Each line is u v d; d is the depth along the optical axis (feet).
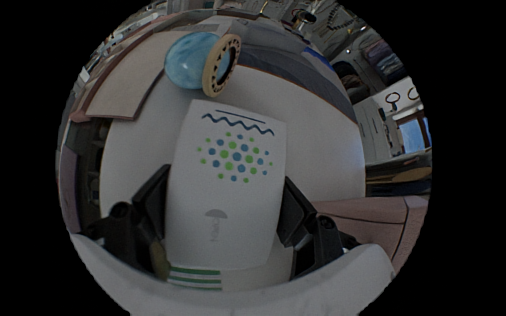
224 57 0.208
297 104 0.417
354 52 1.718
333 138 0.454
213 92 0.270
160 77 0.289
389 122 1.918
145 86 0.247
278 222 0.223
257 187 0.210
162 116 0.281
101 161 0.197
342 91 0.626
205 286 0.228
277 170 0.226
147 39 0.206
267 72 0.405
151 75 0.254
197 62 0.180
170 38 0.273
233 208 0.194
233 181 0.201
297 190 0.205
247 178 0.207
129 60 0.188
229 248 0.180
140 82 0.236
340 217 0.209
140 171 0.246
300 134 0.393
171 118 0.288
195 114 0.203
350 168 0.473
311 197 0.370
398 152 1.513
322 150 0.416
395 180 1.256
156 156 0.266
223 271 0.261
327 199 0.393
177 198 0.173
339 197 0.418
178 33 0.289
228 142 0.209
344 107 0.566
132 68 0.208
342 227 0.190
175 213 0.167
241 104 0.350
